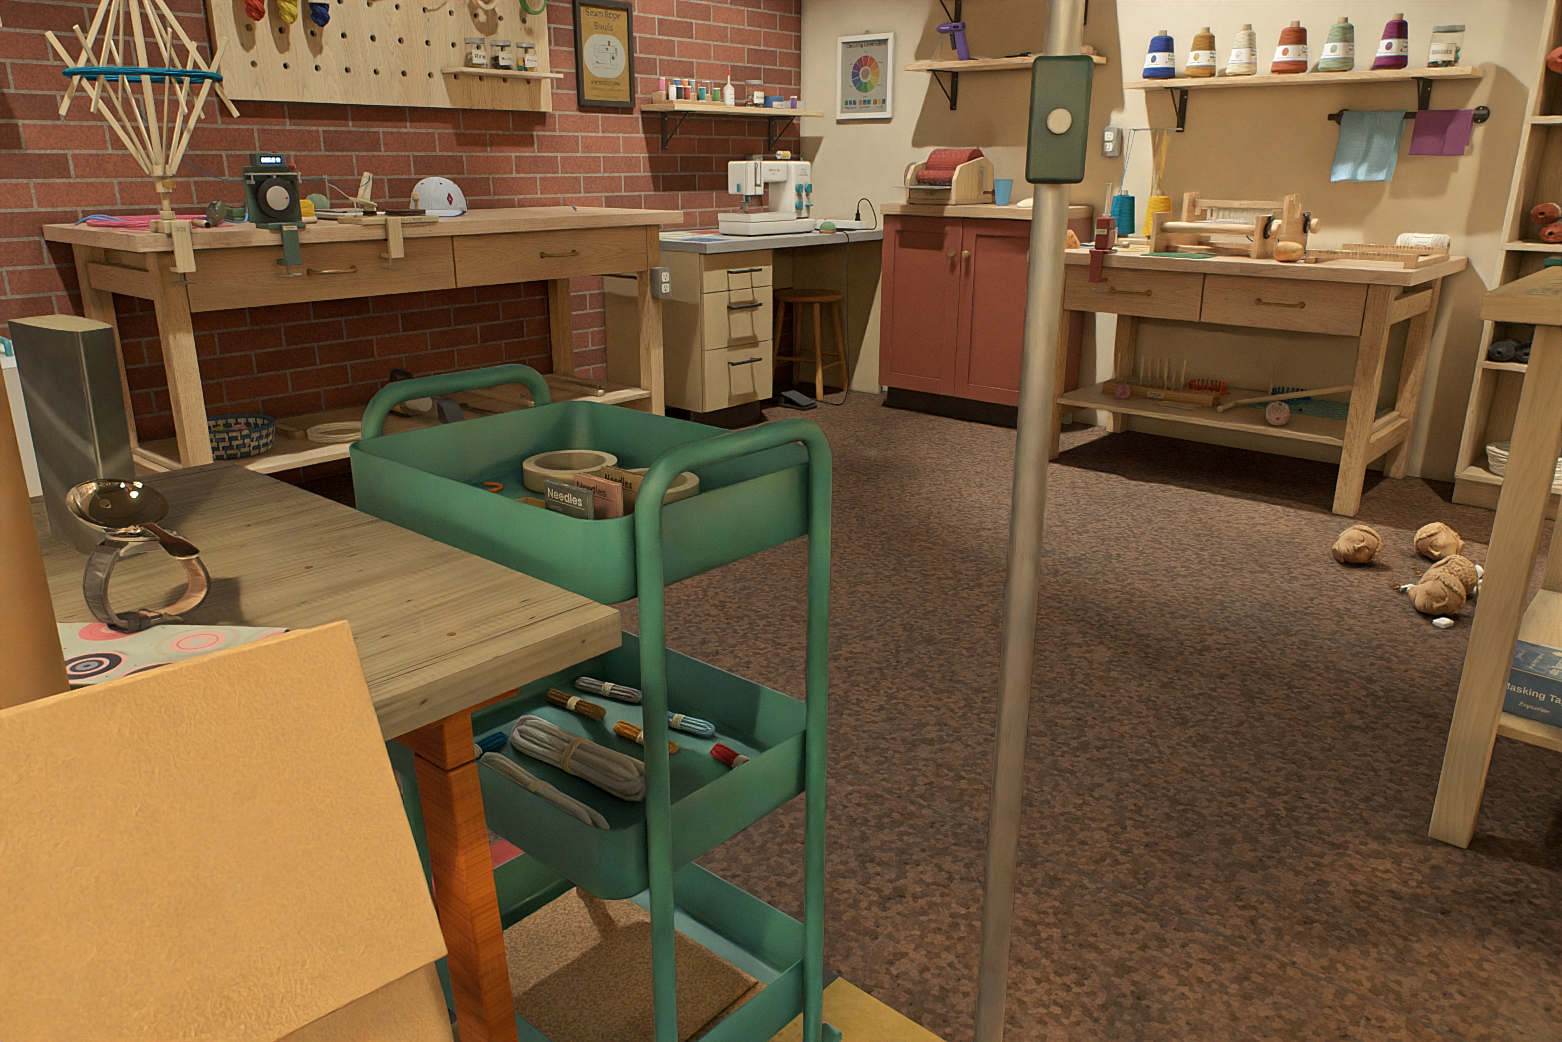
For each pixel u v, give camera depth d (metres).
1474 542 3.204
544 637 0.727
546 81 4.126
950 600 2.775
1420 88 3.598
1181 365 4.320
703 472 1.236
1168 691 2.302
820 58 5.087
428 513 1.047
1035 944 1.559
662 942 1.023
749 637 2.558
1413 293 3.505
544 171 4.244
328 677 0.166
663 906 1.011
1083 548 3.148
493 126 4.042
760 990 1.297
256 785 0.157
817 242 4.598
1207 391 4.044
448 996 1.266
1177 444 4.302
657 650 0.934
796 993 1.252
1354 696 2.282
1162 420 4.422
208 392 3.490
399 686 0.659
